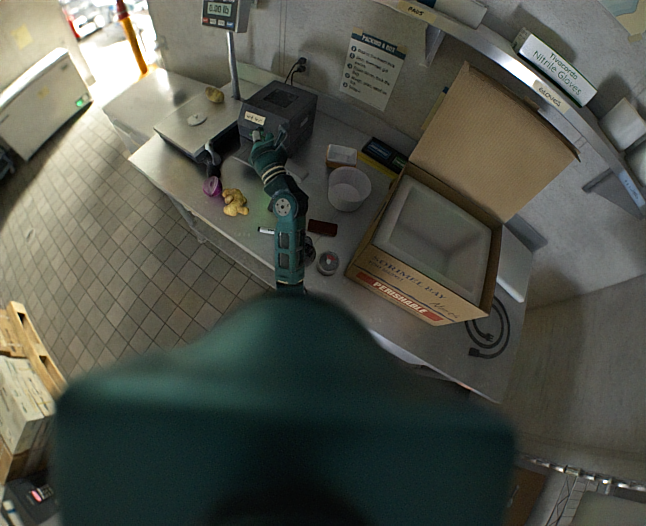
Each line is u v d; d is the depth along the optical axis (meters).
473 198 0.593
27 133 1.380
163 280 1.469
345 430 0.062
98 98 2.105
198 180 0.789
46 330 1.107
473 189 0.575
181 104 1.008
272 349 0.088
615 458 0.287
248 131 0.746
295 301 0.121
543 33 0.335
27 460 0.493
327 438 0.060
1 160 1.371
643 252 0.482
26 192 1.455
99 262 1.412
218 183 0.729
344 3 0.569
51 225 1.414
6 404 0.512
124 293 1.377
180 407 0.058
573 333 0.821
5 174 1.455
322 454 0.058
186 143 0.752
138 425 0.051
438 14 0.316
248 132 0.751
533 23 0.333
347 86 0.860
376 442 0.061
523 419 0.821
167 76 1.106
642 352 0.403
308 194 0.830
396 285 0.605
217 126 0.801
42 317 1.131
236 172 0.824
